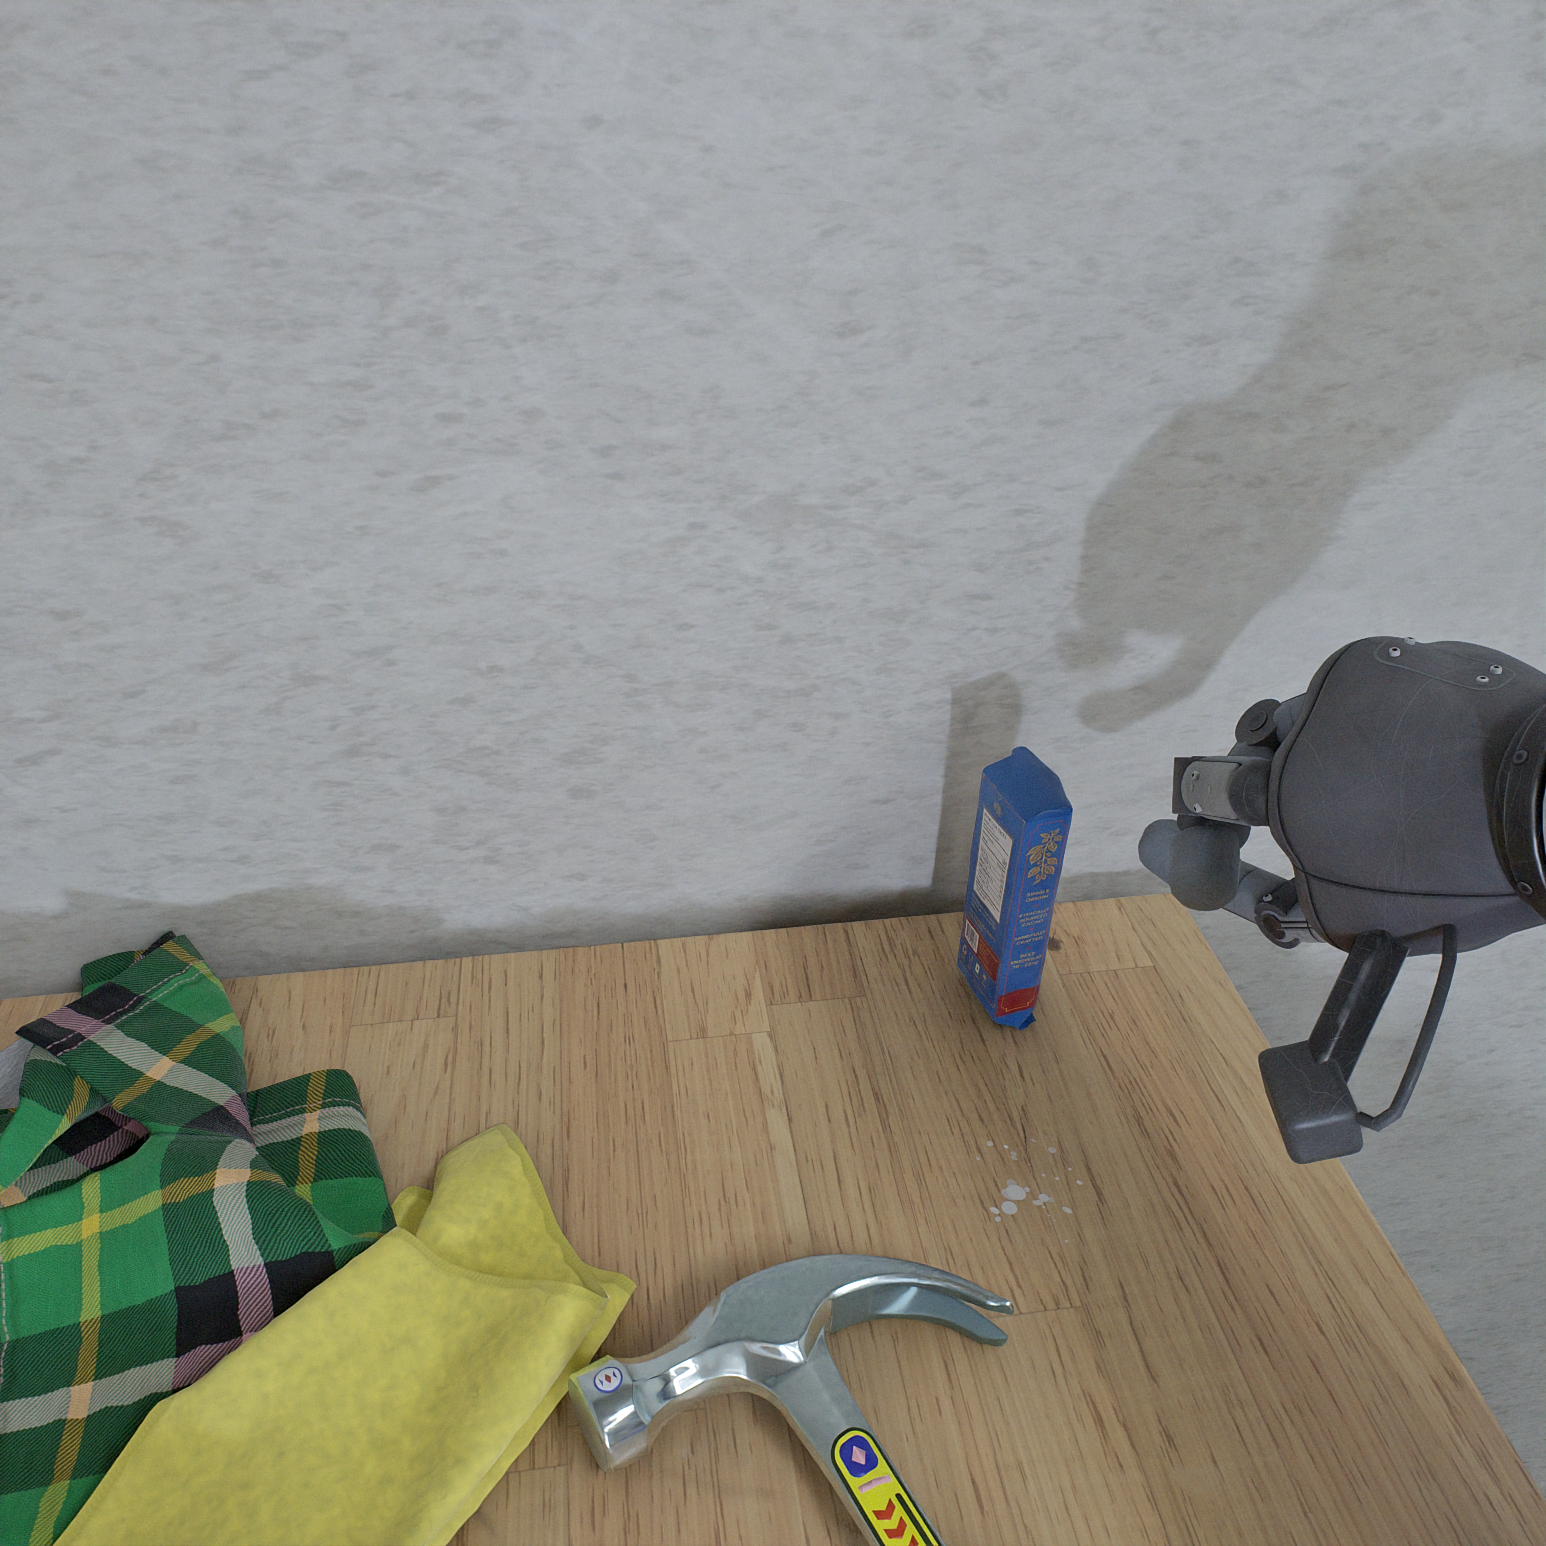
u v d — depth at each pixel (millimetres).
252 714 492
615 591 483
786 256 421
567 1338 388
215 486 439
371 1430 371
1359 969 325
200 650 473
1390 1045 712
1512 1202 826
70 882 526
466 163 392
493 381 431
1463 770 303
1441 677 319
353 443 437
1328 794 321
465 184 395
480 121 385
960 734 545
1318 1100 312
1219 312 452
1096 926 569
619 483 458
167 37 362
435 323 418
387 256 404
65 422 420
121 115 372
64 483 431
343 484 445
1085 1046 512
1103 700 545
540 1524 365
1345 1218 448
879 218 418
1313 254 445
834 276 426
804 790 551
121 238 390
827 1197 454
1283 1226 445
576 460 451
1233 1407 393
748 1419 389
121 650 469
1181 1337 412
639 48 380
